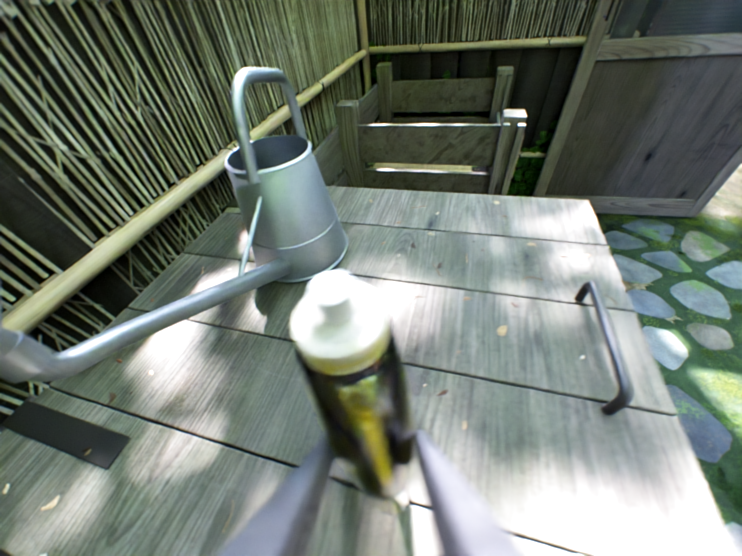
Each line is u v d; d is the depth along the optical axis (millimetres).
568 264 405
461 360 322
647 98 1321
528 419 275
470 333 345
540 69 1431
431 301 383
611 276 384
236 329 382
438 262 431
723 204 1744
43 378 140
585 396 285
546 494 236
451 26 1406
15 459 291
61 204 443
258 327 379
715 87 1243
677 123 1364
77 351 155
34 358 133
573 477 241
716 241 1533
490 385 301
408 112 1715
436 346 337
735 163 1421
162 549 233
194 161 666
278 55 896
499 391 296
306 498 85
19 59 378
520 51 1400
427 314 369
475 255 434
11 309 401
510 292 381
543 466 249
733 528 788
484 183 1166
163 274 470
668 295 1332
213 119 696
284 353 349
